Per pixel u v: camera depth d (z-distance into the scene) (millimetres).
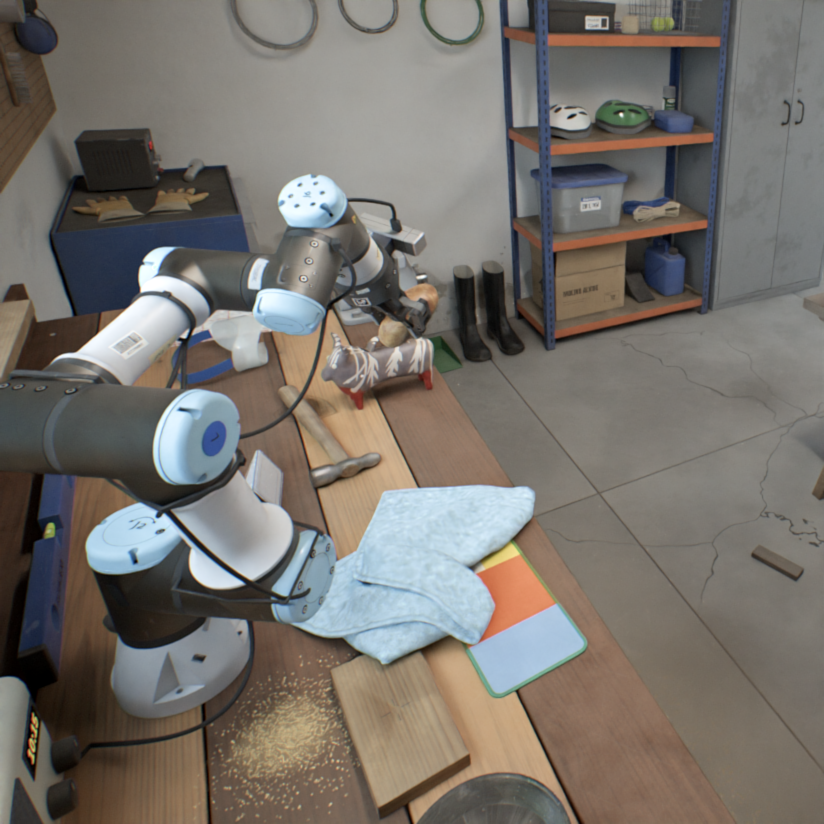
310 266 730
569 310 3429
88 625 845
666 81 3638
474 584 887
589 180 3201
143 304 671
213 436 572
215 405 573
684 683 1789
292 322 718
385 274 868
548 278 3195
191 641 751
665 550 2207
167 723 743
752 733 1678
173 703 745
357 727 732
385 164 3032
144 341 648
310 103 2793
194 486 582
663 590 2061
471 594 877
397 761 702
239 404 1282
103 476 555
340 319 1611
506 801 678
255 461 1062
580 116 3112
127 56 2438
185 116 2589
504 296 3341
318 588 744
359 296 864
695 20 3489
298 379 1369
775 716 1721
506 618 884
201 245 2082
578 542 2218
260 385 1343
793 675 1827
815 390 3145
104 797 674
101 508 1024
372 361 1271
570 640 860
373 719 740
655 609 1996
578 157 3522
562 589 935
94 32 2369
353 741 726
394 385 1369
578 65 3345
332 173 2930
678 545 2230
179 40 2499
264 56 2653
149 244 2011
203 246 2086
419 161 3105
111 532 709
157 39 2465
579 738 752
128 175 2259
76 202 2155
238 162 2733
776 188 3762
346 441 1200
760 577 2126
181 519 605
